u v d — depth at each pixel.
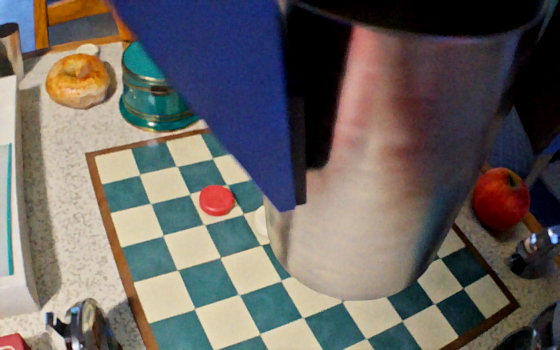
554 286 0.455
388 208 0.077
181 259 0.399
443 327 0.394
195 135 0.516
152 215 0.427
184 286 0.380
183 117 0.521
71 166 0.455
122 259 0.386
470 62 0.052
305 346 0.361
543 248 0.422
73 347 0.259
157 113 0.503
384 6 0.098
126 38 0.559
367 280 0.101
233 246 0.420
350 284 0.103
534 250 0.427
